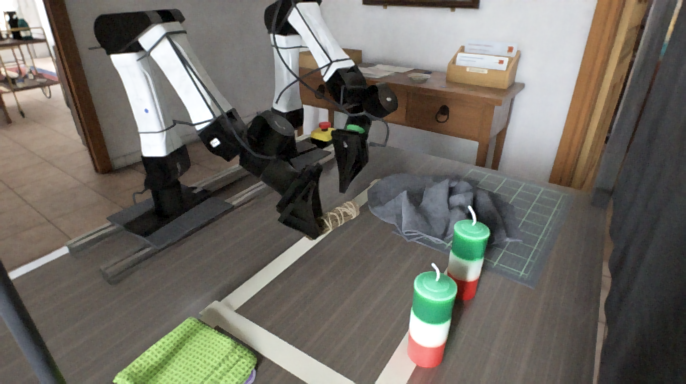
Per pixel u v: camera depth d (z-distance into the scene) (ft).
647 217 1.780
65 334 1.918
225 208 2.823
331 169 3.726
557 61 5.300
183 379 1.645
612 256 2.382
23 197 7.965
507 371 1.751
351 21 6.964
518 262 2.449
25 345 1.101
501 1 5.423
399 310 2.093
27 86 12.920
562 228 2.818
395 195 3.232
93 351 1.830
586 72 5.097
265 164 2.320
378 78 5.783
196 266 2.415
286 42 3.065
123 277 2.296
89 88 8.280
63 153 10.145
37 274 2.325
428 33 6.223
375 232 2.766
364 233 2.754
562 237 2.715
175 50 2.068
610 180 3.086
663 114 2.215
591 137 5.768
